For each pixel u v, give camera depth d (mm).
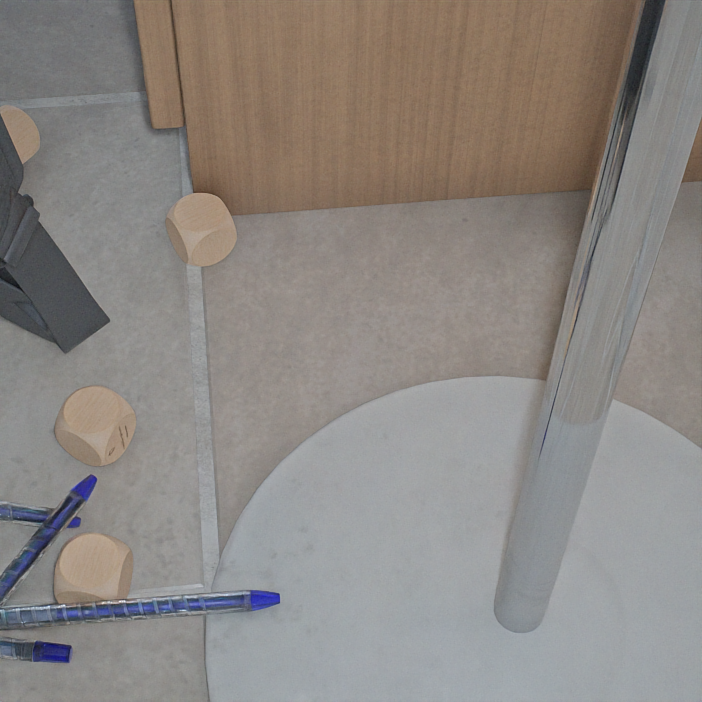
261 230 795
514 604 597
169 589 671
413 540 657
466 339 755
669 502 676
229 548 663
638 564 653
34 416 724
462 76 729
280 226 797
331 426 701
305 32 693
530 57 723
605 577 646
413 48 709
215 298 768
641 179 374
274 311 764
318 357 747
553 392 470
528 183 805
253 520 671
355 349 751
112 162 822
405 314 764
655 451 694
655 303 771
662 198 381
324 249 788
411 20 694
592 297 420
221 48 695
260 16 681
